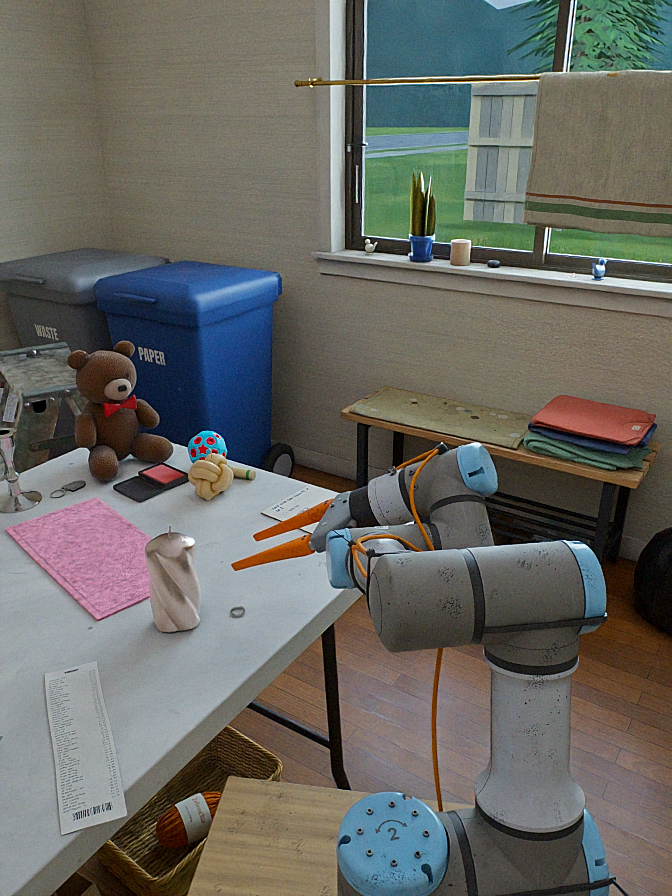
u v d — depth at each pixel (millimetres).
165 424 2672
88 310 2706
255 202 2889
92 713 893
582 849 605
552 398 2505
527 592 557
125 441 1499
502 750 600
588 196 2138
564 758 596
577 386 2443
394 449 2863
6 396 2163
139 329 2534
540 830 583
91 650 998
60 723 877
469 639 562
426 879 569
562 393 2479
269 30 2603
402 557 573
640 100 1983
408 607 545
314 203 2746
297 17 2529
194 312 2353
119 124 3130
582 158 2108
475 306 2541
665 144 1984
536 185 2195
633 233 2109
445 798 1660
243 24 2650
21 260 2832
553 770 590
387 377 2837
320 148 2638
